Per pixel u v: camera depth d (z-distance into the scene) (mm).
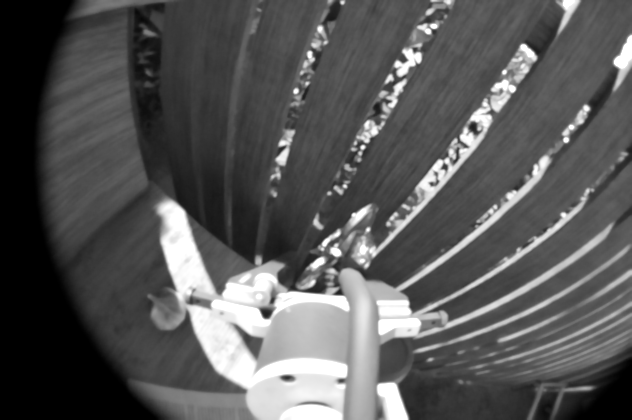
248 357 227
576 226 296
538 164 941
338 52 280
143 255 243
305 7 261
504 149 280
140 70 1117
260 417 57
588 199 277
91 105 154
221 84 355
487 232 356
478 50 233
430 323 137
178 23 316
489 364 706
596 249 304
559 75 213
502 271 390
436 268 434
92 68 137
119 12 137
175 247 283
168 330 196
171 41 340
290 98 344
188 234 310
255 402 57
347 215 419
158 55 953
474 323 521
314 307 105
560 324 448
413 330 129
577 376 732
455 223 362
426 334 627
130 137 236
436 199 349
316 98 321
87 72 133
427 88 273
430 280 460
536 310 435
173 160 575
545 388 928
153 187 325
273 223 507
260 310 120
